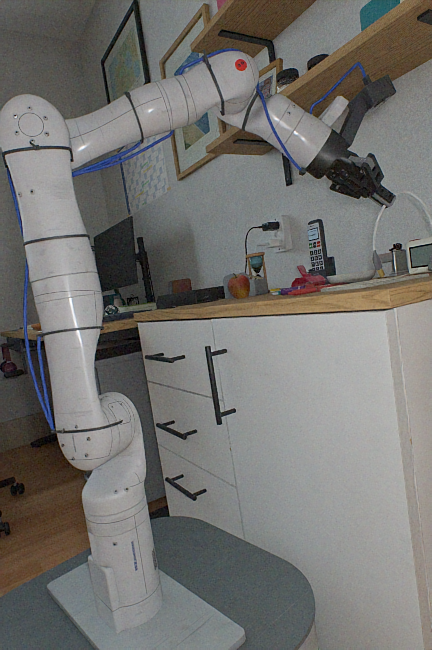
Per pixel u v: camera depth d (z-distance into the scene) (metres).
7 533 1.561
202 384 1.011
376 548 0.634
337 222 1.295
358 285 0.677
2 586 1.277
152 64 2.081
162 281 2.409
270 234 1.564
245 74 0.639
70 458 0.595
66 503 1.770
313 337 0.670
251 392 0.842
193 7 1.721
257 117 0.688
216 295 1.539
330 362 0.648
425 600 0.592
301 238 1.435
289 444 0.768
